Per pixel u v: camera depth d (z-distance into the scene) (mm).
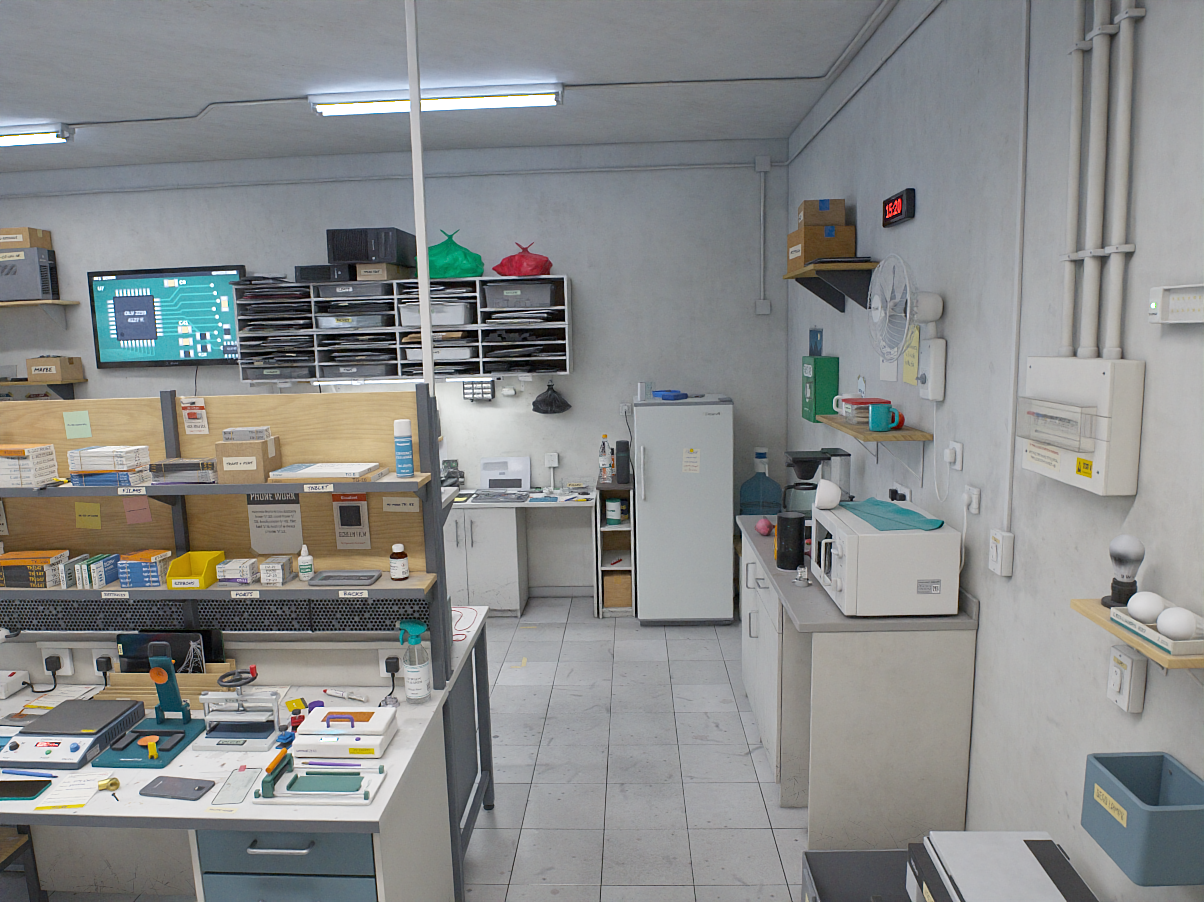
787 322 5116
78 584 2107
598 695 3922
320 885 1702
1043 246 1918
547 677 4145
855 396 3253
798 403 4847
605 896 2498
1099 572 1709
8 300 5058
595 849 2734
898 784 2415
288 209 5137
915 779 2411
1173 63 1424
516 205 5078
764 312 5070
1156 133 1481
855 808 2432
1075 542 1804
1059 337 1857
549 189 5056
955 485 2491
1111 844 1399
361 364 5259
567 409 5170
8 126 4103
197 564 2206
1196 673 1403
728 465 4629
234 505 2208
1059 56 1813
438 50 3287
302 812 1659
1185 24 1386
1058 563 1880
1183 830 1306
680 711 3733
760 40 3263
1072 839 1819
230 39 3075
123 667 2224
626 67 3568
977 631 2342
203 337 5205
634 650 4472
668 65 3553
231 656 2272
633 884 2552
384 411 2154
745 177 4998
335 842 1685
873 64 3207
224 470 2037
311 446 2176
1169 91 1439
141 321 5223
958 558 2321
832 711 2389
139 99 3776
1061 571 1867
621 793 3071
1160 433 1497
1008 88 2068
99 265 5237
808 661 2862
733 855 2681
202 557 2203
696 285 5106
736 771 3203
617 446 4913
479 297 4838
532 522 5371
